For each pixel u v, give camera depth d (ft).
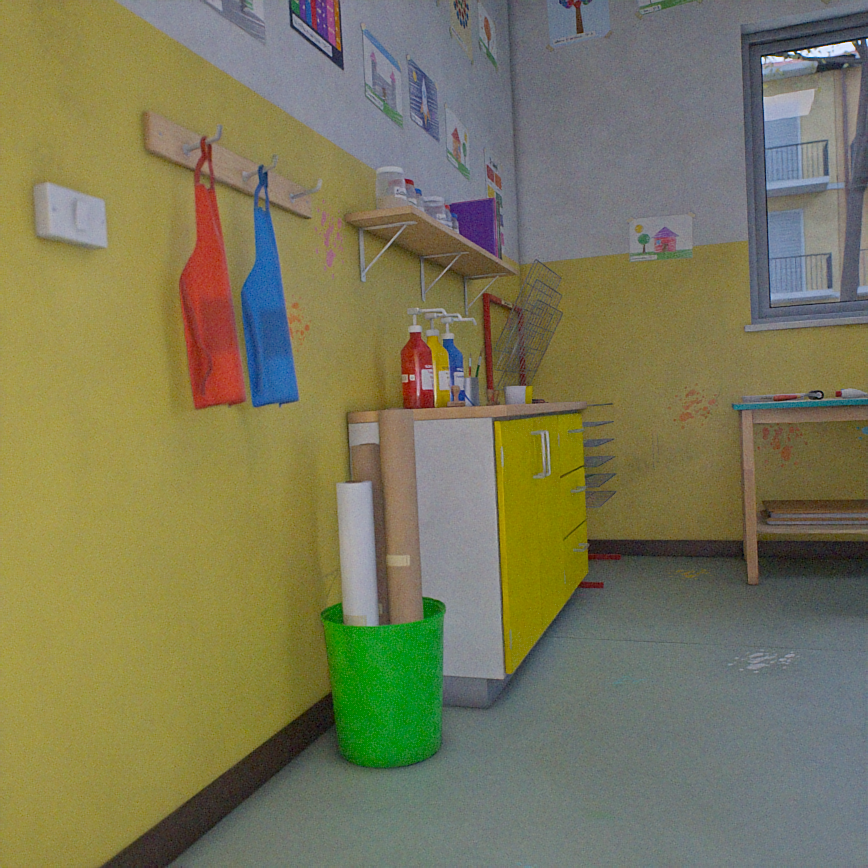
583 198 13.393
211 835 5.018
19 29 3.933
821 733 6.081
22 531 3.845
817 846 4.574
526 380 13.838
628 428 13.322
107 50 4.504
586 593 10.897
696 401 12.956
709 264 12.802
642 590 10.913
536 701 7.019
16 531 3.813
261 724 5.733
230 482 5.479
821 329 12.325
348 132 7.467
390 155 8.422
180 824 4.806
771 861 4.449
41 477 3.963
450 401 8.219
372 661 5.766
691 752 5.863
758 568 11.939
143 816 4.560
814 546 12.461
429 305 9.386
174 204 5.015
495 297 11.846
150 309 4.769
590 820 4.979
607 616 9.680
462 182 10.807
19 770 3.781
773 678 7.303
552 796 5.306
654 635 8.809
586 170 13.357
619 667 7.808
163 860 4.652
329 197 7.042
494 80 12.608
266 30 6.143
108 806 4.309
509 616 6.840
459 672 6.964
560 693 7.185
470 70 11.359
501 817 5.067
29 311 3.930
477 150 11.553
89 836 4.175
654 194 13.027
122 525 4.484
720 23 12.594
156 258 4.836
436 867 4.548
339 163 7.255
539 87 13.545
